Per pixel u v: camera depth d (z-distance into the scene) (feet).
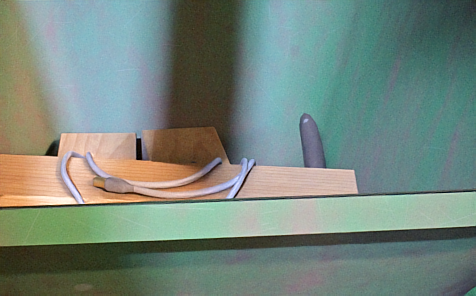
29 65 4.196
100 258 1.976
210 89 4.291
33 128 4.158
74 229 1.743
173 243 1.947
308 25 4.318
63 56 4.226
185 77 4.284
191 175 3.345
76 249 1.929
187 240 1.941
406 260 2.138
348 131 3.850
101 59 4.246
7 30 4.196
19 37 4.205
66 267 1.999
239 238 1.956
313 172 3.452
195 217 1.768
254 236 1.955
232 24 4.345
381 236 2.015
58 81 4.208
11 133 4.111
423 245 2.077
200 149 3.968
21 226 1.727
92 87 4.224
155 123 4.238
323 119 4.124
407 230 2.002
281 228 1.799
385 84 3.644
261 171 3.446
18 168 3.406
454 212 1.838
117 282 2.089
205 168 3.380
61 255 1.947
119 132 4.207
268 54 4.338
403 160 3.329
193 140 4.043
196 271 2.078
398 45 3.632
